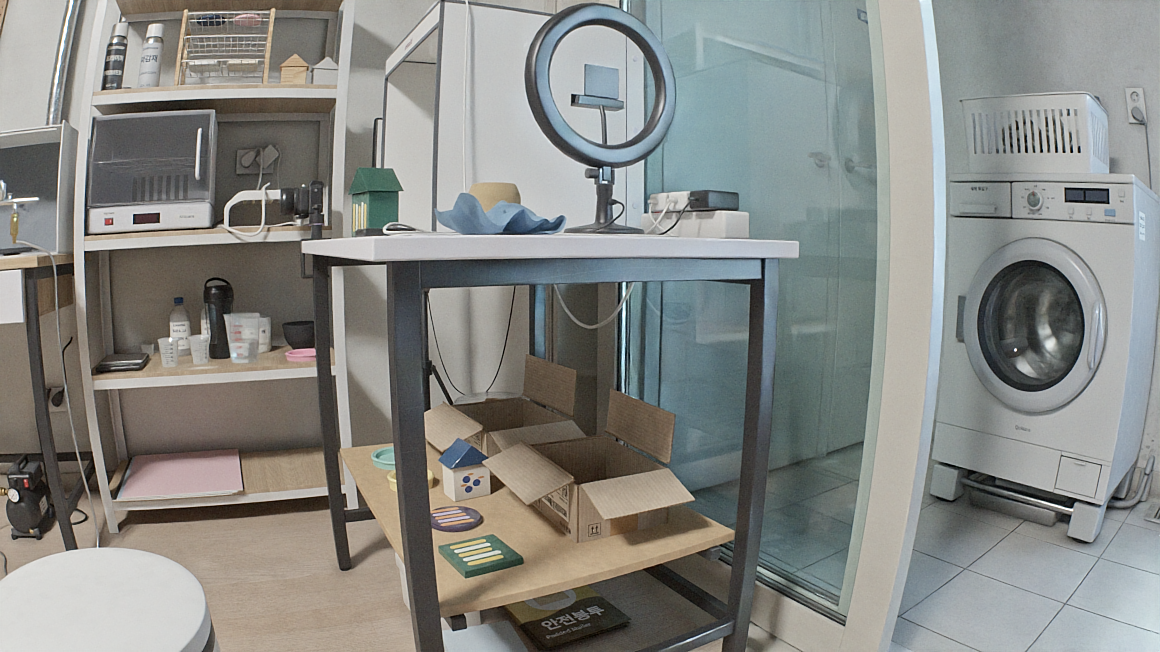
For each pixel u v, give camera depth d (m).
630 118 1.176
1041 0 1.692
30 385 1.427
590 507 0.932
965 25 2.013
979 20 1.952
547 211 1.112
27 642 0.310
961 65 2.067
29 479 1.192
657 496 0.918
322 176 1.865
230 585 1.200
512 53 1.047
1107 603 0.964
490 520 1.004
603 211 0.947
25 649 0.301
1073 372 1.275
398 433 0.655
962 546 1.394
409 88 1.349
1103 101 1.561
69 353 1.501
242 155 1.732
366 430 2.032
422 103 1.369
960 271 1.619
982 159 1.545
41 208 1.329
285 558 1.370
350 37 1.538
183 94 1.336
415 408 0.662
